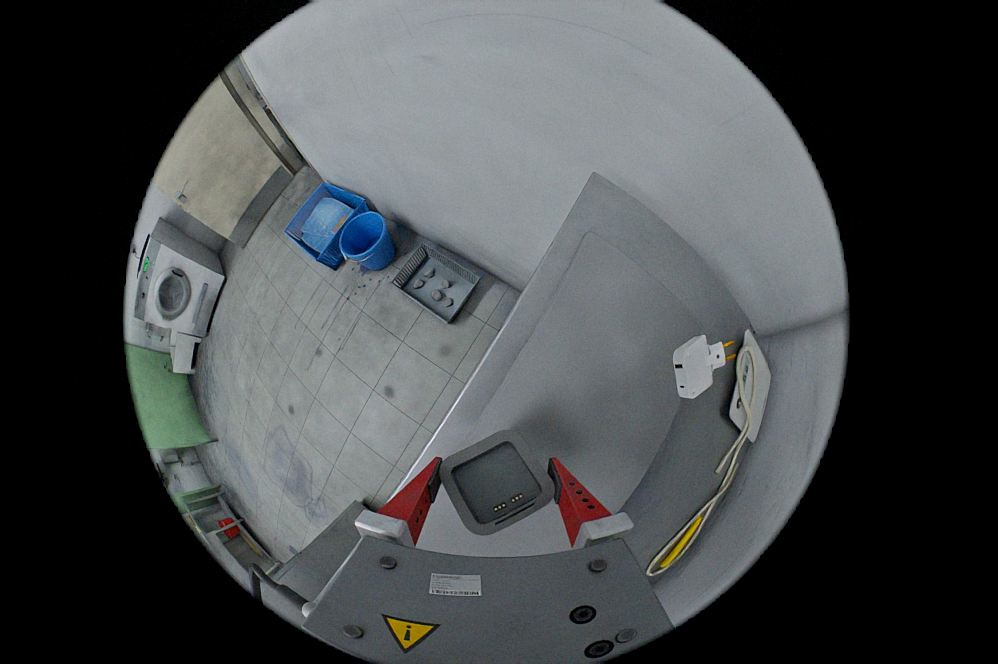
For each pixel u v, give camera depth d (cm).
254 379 96.2
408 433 96.4
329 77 24.5
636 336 21.1
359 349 103.7
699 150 14.6
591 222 24.1
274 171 105.2
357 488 87.8
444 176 57.5
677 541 14.3
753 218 14.1
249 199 96.6
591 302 21.7
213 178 46.5
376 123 43.5
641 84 12.1
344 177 89.7
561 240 23.4
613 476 18.0
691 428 19.2
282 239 116.9
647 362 20.6
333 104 36.8
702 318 22.2
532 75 19.5
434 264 112.6
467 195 61.4
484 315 108.4
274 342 102.2
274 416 92.5
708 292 23.0
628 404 19.7
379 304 108.4
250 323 103.8
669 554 13.3
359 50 16.6
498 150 39.6
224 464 72.8
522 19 9.2
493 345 21.1
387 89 29.9
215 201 60.9
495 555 15.8
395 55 19.5
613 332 21.1
